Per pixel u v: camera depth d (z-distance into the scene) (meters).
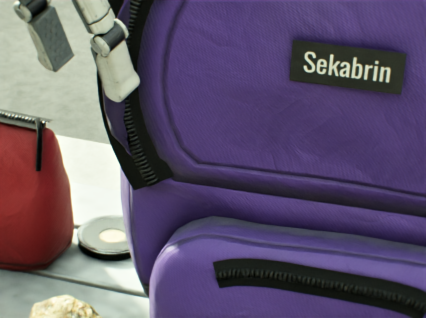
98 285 0.871
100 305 0.845
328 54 0.629
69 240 0.894
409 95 0.639
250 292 0.695
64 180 0.866
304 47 0.629
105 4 0.578
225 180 0.695
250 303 0.698
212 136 0.681
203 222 0.712
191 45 0.655
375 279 0.674
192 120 0.676
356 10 0.620
